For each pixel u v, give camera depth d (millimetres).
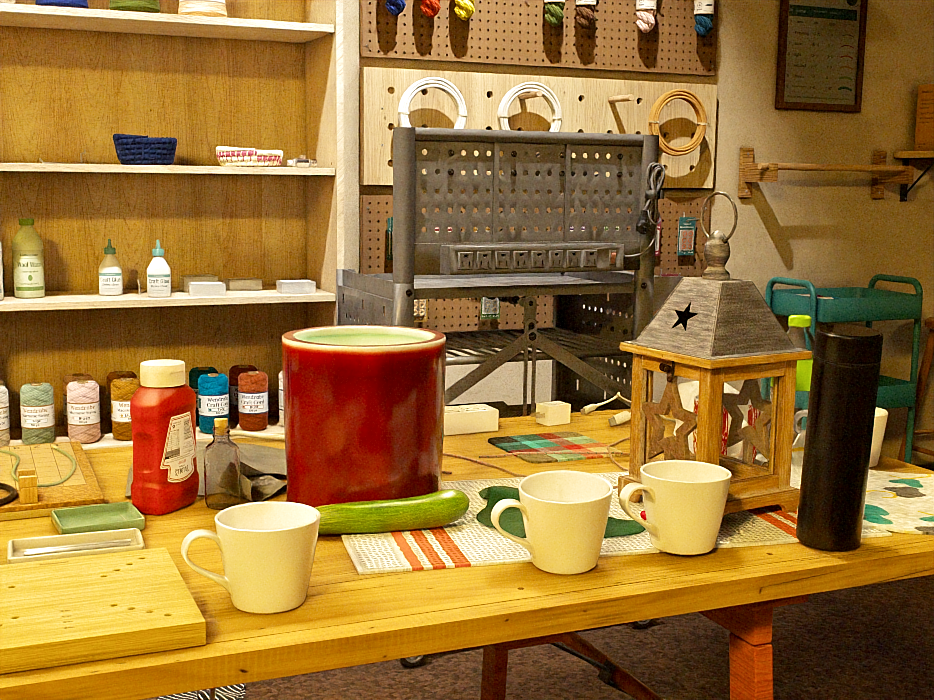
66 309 3021
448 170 2558
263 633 965
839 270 4004
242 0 3087
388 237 3301
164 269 2863
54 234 2984
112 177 3020
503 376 3555
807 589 1146
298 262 3244
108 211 3028
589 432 1746
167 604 971
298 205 3222
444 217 2570
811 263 3953
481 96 3361
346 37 3221
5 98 2895
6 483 1359
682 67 3623
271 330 3241
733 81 3732
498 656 1815
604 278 2991
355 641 964
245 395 2988
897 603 3133
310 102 3145
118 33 2977
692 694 2562
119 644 910
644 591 1075
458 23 3316
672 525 1161
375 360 1226
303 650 947
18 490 1331
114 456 1561
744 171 3777
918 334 3782
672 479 1230
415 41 3274
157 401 1274
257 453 1582
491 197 2610
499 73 3413
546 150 2649
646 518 1195
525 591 1071
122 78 2996
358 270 3327
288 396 1276
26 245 2787
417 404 1257
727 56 3710
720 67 3705
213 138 3107
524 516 1122
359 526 1213
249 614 1007
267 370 3252
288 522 1066
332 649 956
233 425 3077
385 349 1227
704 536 1164
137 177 3044
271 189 3187
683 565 1149
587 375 2752
